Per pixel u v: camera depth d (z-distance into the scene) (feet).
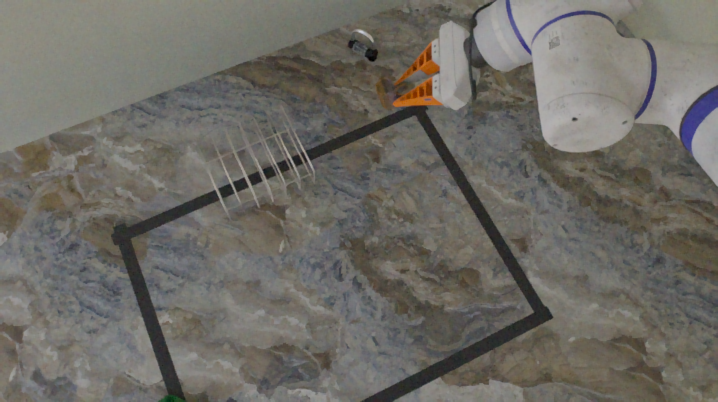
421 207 3.764
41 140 3.844
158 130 3.905
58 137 3.857
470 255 3.651
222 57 5.466
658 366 3.429
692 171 3.945
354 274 3.576
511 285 3.587
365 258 3.618
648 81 1.971
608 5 2.072
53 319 3.398
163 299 3.470
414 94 2.811
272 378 3.321
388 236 3.679
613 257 3.683
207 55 5.340
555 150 3.965
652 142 4.020
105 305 3.442
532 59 2.409
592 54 1.970
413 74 2.856
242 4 4.929
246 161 3.842
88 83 4.965
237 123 3.949
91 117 5.404
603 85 1.912
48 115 5.107
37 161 3.784
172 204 3.705
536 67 2.151
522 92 4.135
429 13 4.375
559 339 3.469
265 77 4.099
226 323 3.431
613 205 3.823
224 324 3.428
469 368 3.385
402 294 3.539
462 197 3.802
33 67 4.514
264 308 3.474
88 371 3.295
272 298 3.499
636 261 3.678
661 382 3.394
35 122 5.113
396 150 3.916
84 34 4.444
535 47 2.173
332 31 4.275
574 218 3.776
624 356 3.445
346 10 5.654
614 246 3.712
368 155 3.894
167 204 3.704
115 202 3.695
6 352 3.315
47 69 4.601
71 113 5.223
